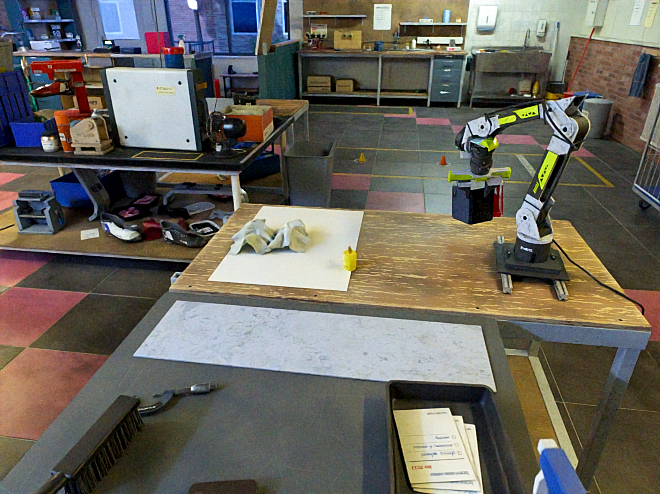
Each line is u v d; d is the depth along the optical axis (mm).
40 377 2081
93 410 861
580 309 1173
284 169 3547
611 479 1623
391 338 1046
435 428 813
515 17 7885
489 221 1672
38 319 2477
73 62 3290
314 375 944
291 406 870
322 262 1393
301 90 8304
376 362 974
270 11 6505
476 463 754
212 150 2586
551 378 2074
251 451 780
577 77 7481
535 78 8203
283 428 824
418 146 5721
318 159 3067
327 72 8732
